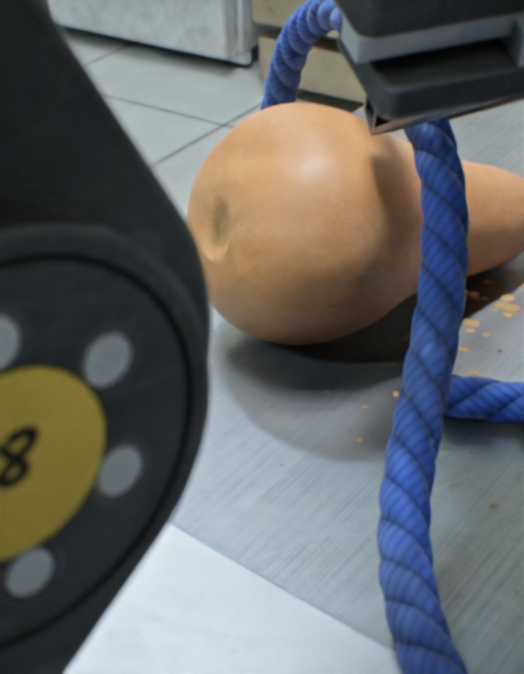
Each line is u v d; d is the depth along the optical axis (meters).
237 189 0.342
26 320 0.118
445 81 0.221
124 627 0.263
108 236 0.121
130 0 2.696
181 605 0.268
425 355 0.293
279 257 0.333
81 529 0.133
